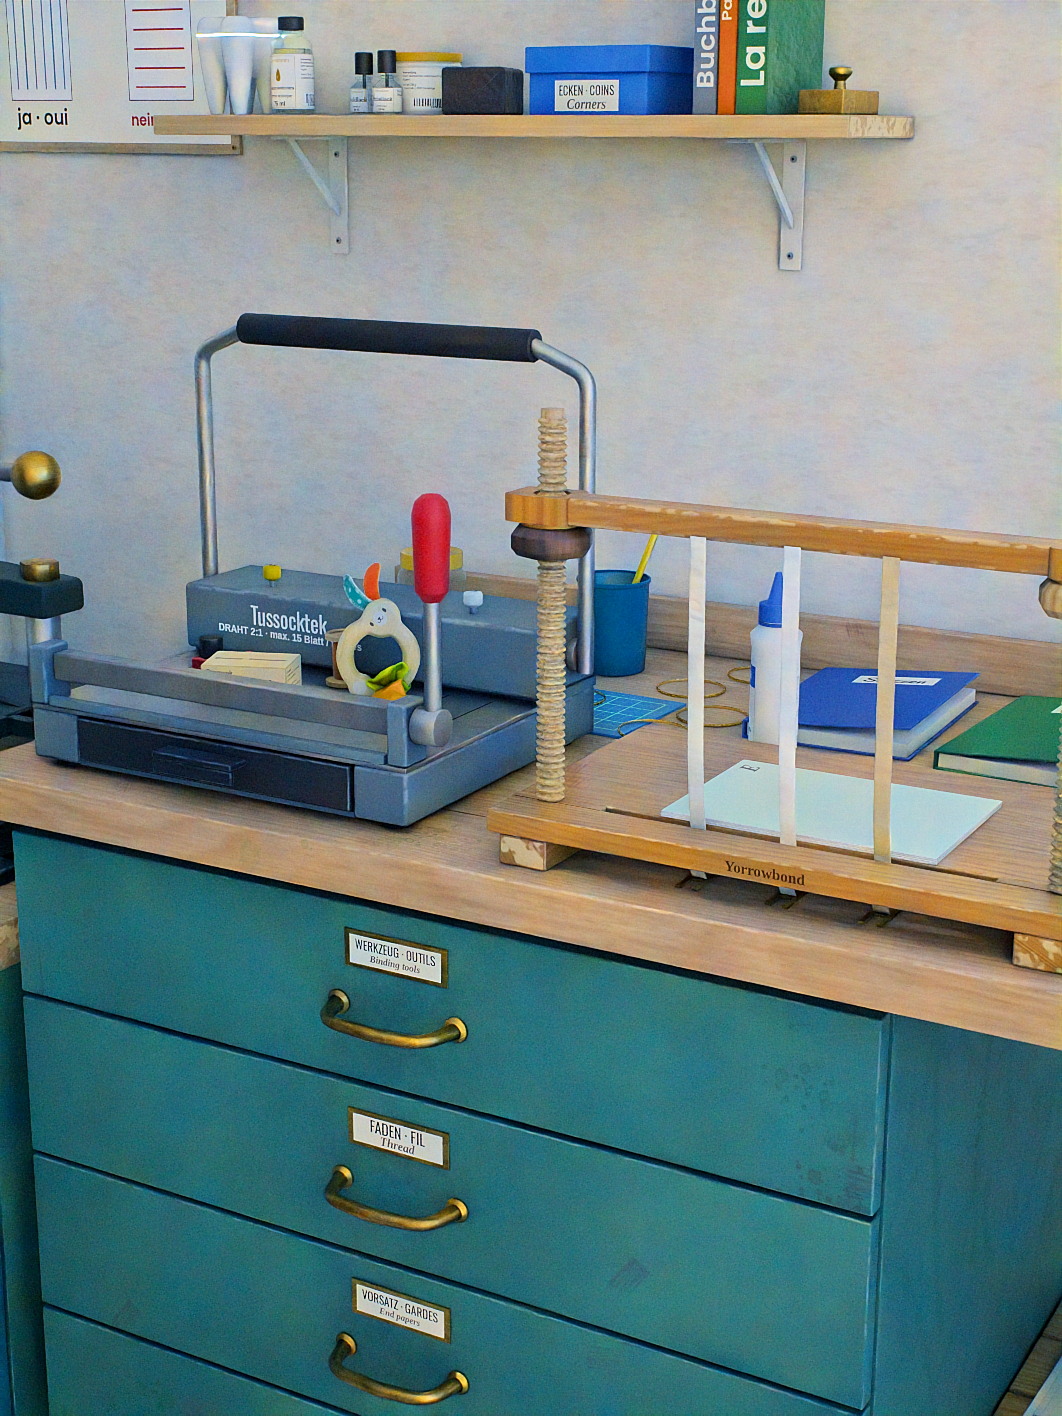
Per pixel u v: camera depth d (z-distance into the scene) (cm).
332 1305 173.9
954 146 194.6
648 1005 151.1
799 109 187.7
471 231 222.3
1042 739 178.2
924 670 204.3
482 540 230.6
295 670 177.1
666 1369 158.0
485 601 184.8
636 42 207.9
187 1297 182.3
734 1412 155.7
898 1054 145.5
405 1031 163.1
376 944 162.3
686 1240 154.3
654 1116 153.1
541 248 218.5
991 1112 169.5
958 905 136.5
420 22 219.5
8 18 245.8
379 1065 165.2
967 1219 167.5
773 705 170.9
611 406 218.7
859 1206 146.2
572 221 216.0
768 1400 153.9
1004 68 190.7
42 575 199.4
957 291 197.6
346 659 176.5
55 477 197.2
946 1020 136.1
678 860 146.4
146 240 244.2
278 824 162.9
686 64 199.0
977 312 197.1
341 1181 168.3
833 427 207.0
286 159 231.8
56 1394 194.1
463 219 222.4
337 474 238.3
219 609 190.7
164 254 243.3
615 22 208.6
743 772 161.0
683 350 213.1
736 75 188.5
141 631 258.7
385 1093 165.7
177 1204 180.3
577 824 150.1
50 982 181.8
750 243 206.8
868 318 202.6
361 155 226.9
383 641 182.3
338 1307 173.6
